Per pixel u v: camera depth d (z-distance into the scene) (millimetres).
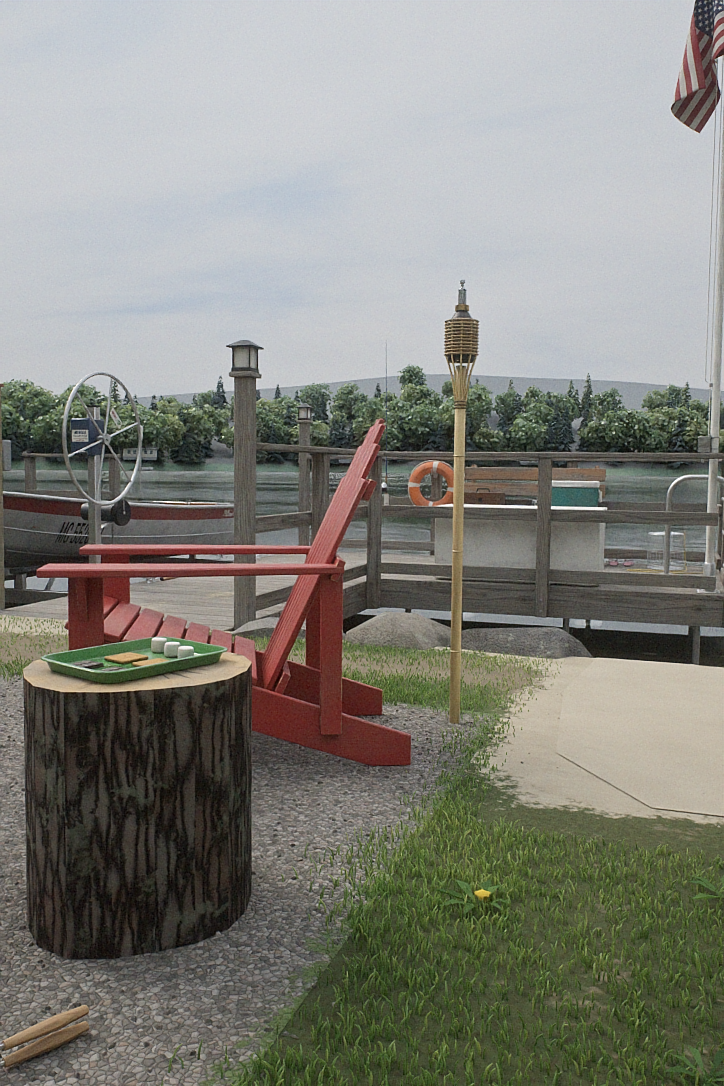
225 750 1658
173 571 2401
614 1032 1355
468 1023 1405
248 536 4826
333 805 2316
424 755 2729
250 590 4863
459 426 3002
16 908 1759
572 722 3098
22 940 1641
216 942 1641
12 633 4554
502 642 4285
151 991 1486
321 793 2400
